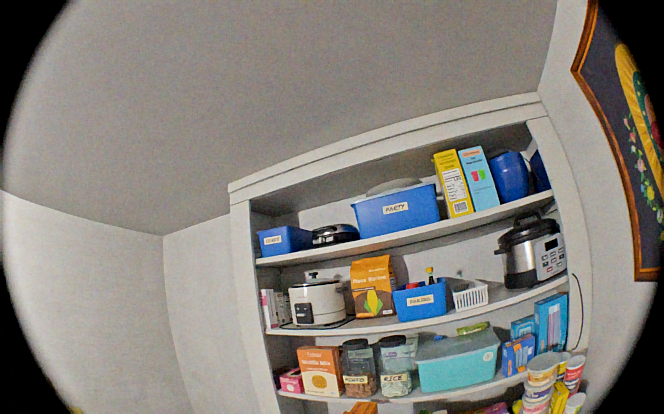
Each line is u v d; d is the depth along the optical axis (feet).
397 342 2.387
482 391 2.363
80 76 0.887
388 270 3.028
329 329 2.657
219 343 4.519
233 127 2.348
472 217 2.277
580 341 1.212
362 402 2.050
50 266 2.322
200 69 1.505
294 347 3.809
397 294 2.454
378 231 2.780
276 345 3.494
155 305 5.226
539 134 1.981
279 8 1.174
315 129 2.677
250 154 2.947
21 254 1.366
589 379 0.770
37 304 1.496
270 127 2.492
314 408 3.361
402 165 3.043
